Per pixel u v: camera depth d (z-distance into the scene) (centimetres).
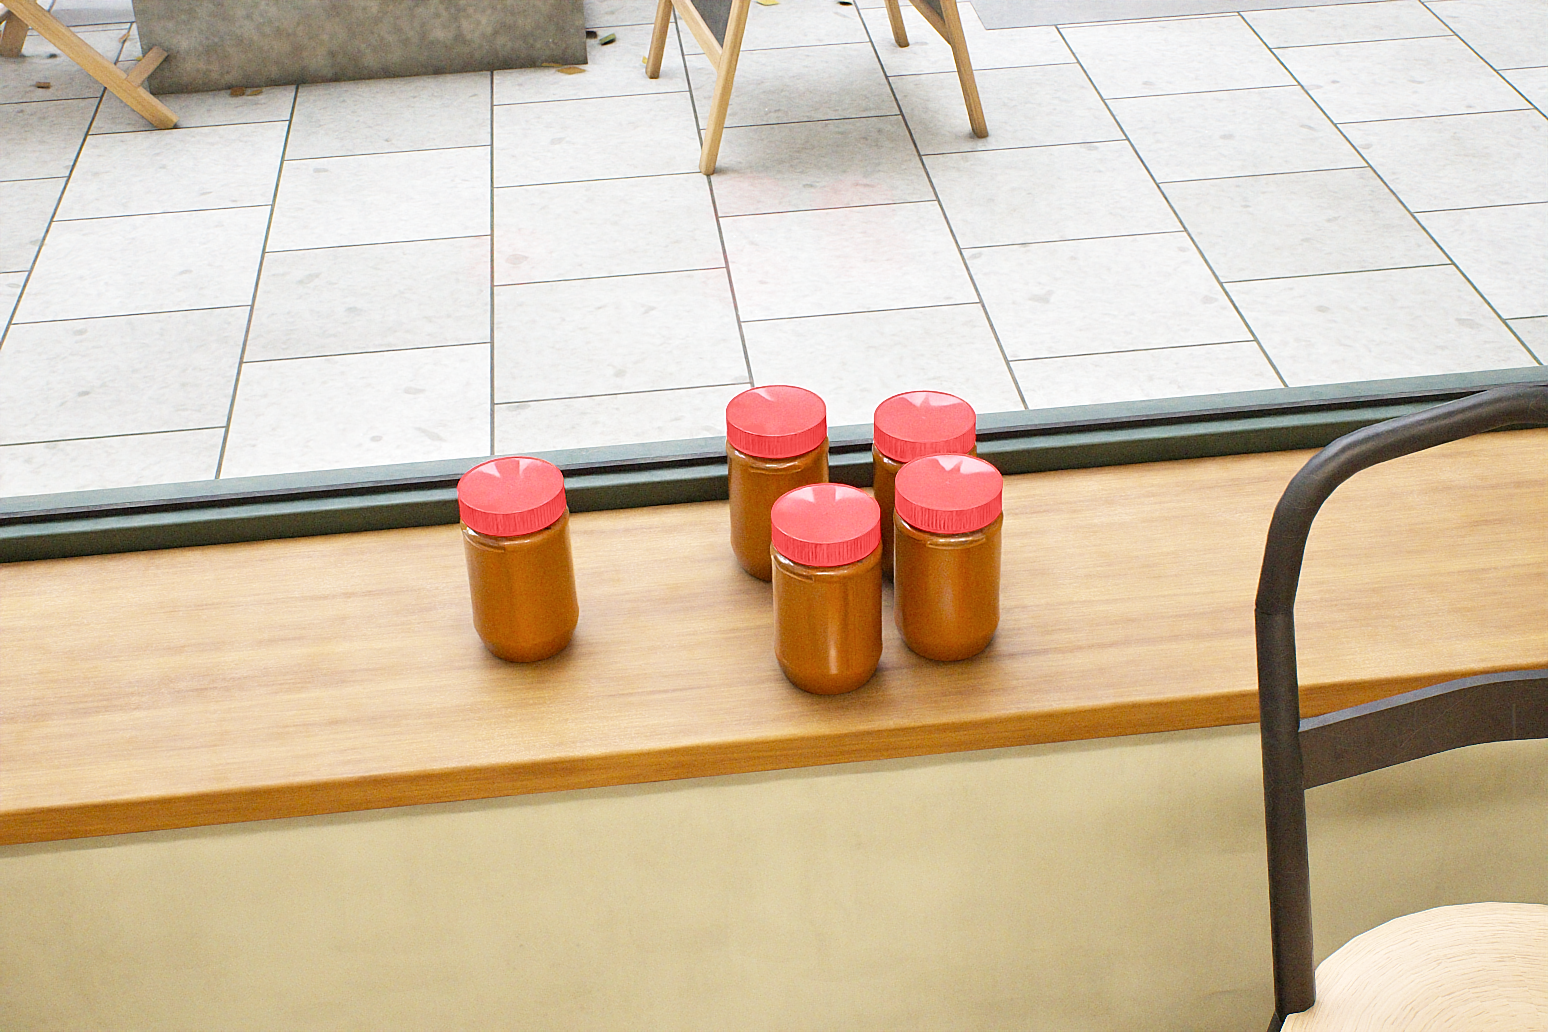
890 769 169.3
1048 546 182.5
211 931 170.6
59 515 186.3
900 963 181.4
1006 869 176.7
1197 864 178.9
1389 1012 151.8
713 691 167.0
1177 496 188.5
